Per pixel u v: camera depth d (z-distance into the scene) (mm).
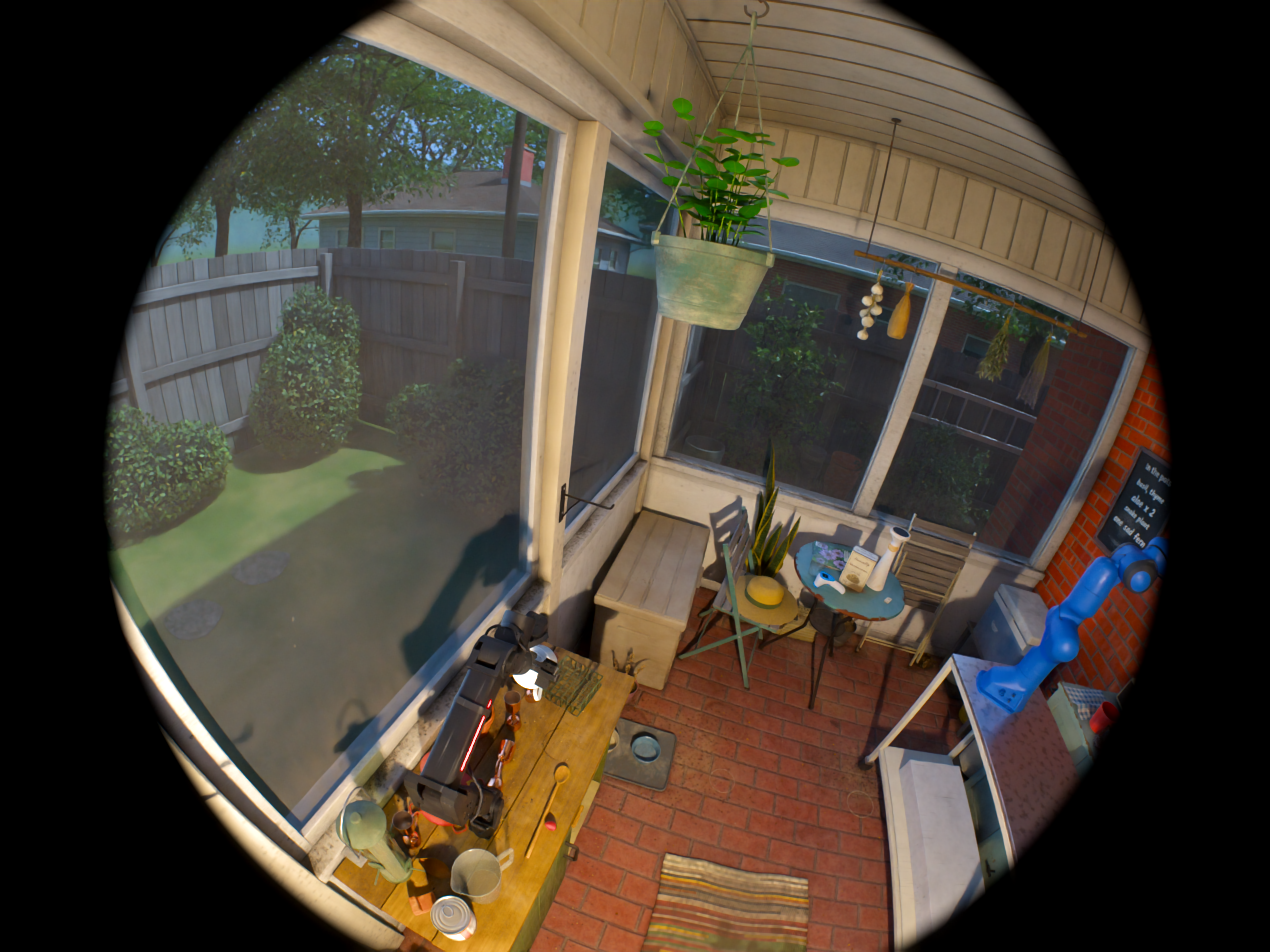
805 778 1784
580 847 1420
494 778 900
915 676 2407
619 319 1721
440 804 563
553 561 1519
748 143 1793
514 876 741
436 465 910
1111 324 1515
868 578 2007
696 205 671
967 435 3891
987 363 1526
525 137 813
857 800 1684
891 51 847
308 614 2105
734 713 2083
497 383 1047
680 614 1945
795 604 2206
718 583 2885
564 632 1990
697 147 628
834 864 1416
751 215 686
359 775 790
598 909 1218
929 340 1917
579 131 919
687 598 2047
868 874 1366
